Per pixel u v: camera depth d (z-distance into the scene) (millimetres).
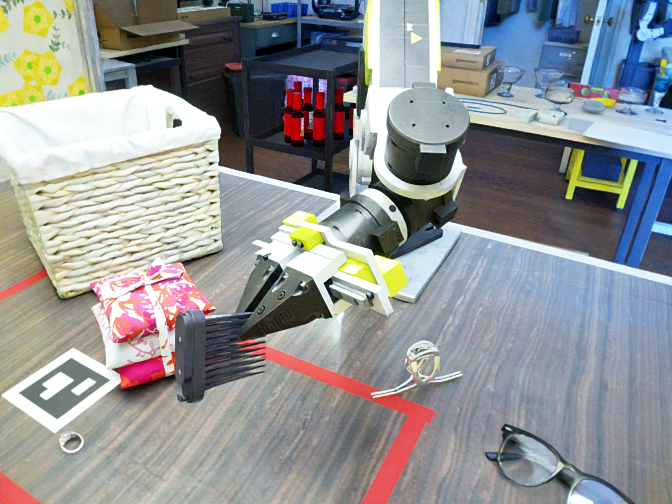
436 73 517
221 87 3963
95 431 498
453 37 4220
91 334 625
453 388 564
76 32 1083
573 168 2912
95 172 624
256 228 878
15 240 819
